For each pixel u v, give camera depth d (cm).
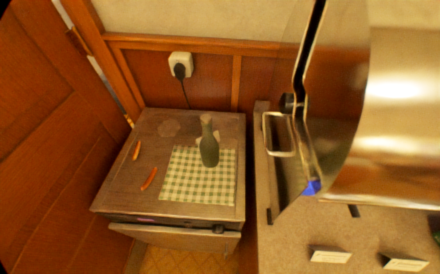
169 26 53.2
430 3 18.0
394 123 17.5
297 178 29.5
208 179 53.8
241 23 51.6
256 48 53.5
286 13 49.0
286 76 39.8
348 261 42.1
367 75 16.9
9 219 40.1
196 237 59.8
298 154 29.8
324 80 25.0
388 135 17.9
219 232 48.9
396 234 46.3
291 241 44.3
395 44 16.7
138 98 74.2
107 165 71.9
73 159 56.5
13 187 40.7
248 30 53.0
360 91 17.7
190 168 55.9
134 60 62.1
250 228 60.4
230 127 68.0
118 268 84.0
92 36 53.3
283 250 42.9
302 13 32.0
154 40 53.0
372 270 41.2
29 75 42.6
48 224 49.6
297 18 34.6
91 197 64.4
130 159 57.3
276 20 50.5
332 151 22.0
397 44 16.7
